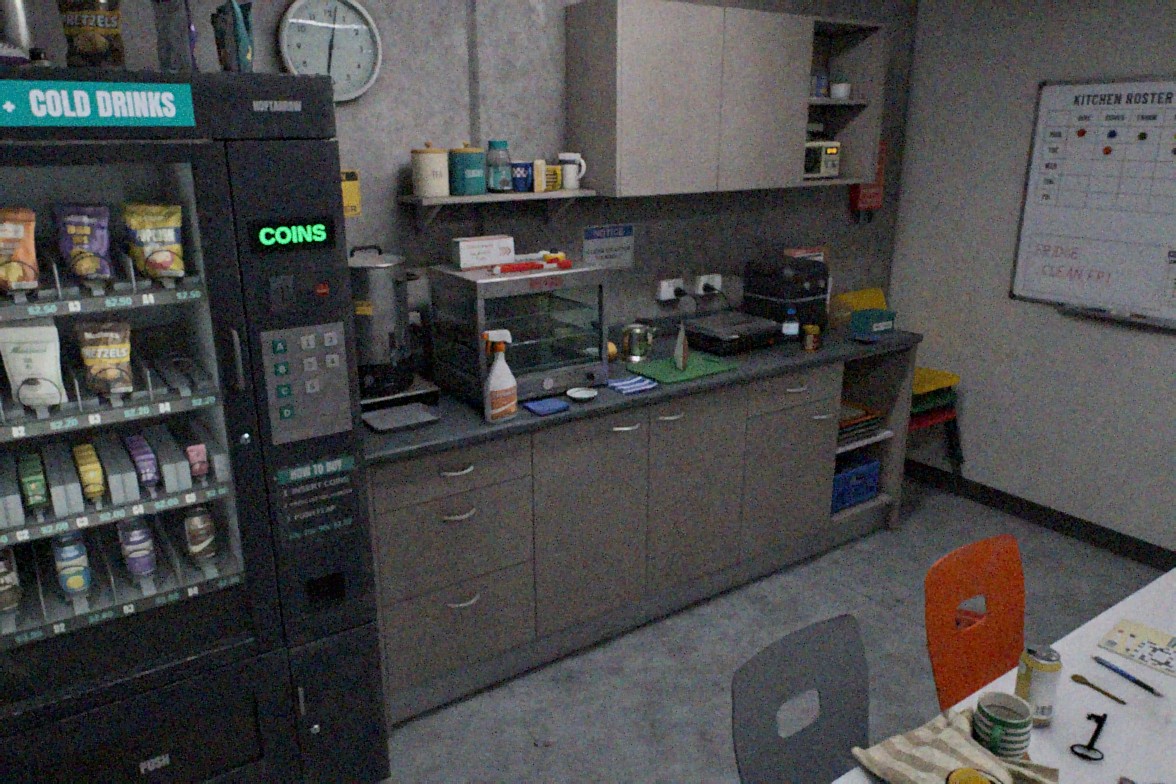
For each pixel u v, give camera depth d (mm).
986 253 3859
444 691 2664
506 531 2590
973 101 3791
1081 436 3646
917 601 3250
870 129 3537
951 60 3843
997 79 3687
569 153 3001
